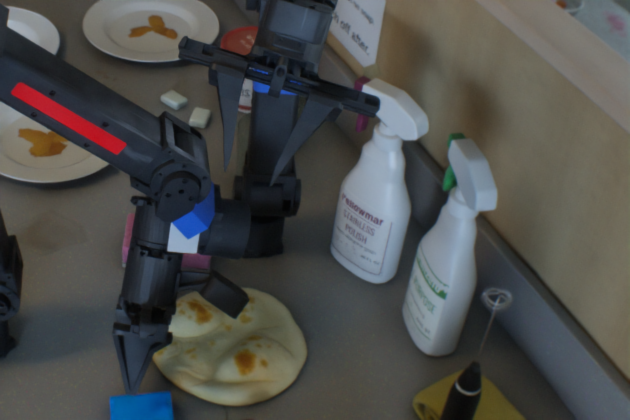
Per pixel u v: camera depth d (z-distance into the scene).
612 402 1.020
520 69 1.115
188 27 1.728
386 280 1.252
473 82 1.207
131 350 1.033
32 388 1.114
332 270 1.275
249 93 1.518
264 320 1.190
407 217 1.200
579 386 1.071
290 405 1.103
